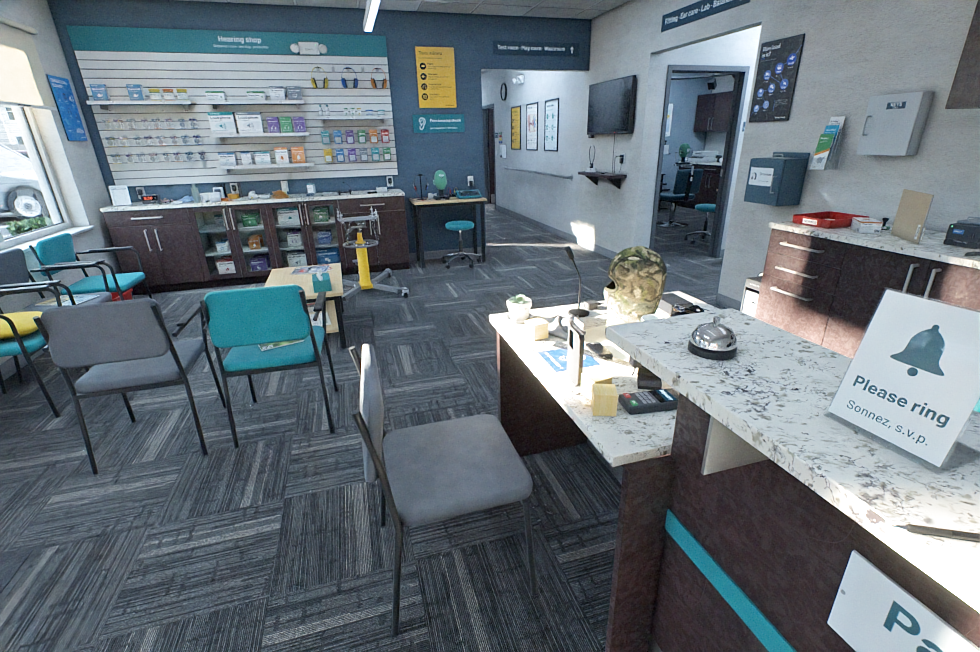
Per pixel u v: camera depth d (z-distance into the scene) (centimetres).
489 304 439.9
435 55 531.7
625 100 509.5
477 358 332.3
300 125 506.5
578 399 134.8
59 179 429.0
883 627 69.0
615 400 124.3
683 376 79.3
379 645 144.7
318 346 247.8
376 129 539.7
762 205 367.2
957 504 51.0
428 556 175.2
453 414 265.3
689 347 88.4
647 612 131.8
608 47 540.7
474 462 153.6
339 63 506.9
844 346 261.6
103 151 477.1
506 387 211.9
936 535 46.9
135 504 204.2
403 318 410.4
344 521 192.3
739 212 389.7
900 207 248.6
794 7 322.0
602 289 474.9
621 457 111.1
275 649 144.3
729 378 78.3
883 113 269.7
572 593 159.7
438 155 571.4
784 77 334.3
